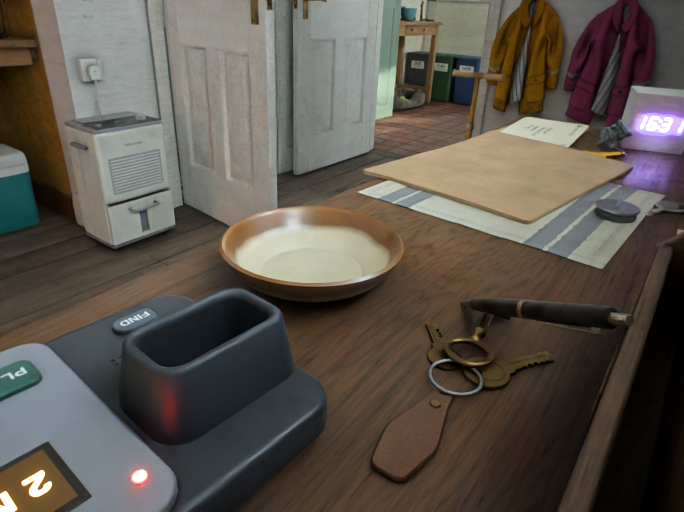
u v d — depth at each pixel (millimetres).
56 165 2318
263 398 214
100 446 181
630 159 693
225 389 199
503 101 2909
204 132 2301
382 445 219
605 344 298
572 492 127
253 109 1989
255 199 2169
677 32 2407
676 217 496
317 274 351
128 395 198
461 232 440
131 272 1963
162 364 217
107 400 210
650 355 270
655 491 167
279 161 3133
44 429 187
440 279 362
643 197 545
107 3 2029
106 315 304
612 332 310
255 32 1844
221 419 200
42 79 2119
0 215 2186
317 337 293
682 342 253
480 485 206
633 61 2552
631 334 191
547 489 205
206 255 381
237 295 234
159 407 185
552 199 512
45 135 2281
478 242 423
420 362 276
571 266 389
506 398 253
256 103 1965
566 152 683
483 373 266
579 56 2631
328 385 256
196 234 2302
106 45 2075
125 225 2083
